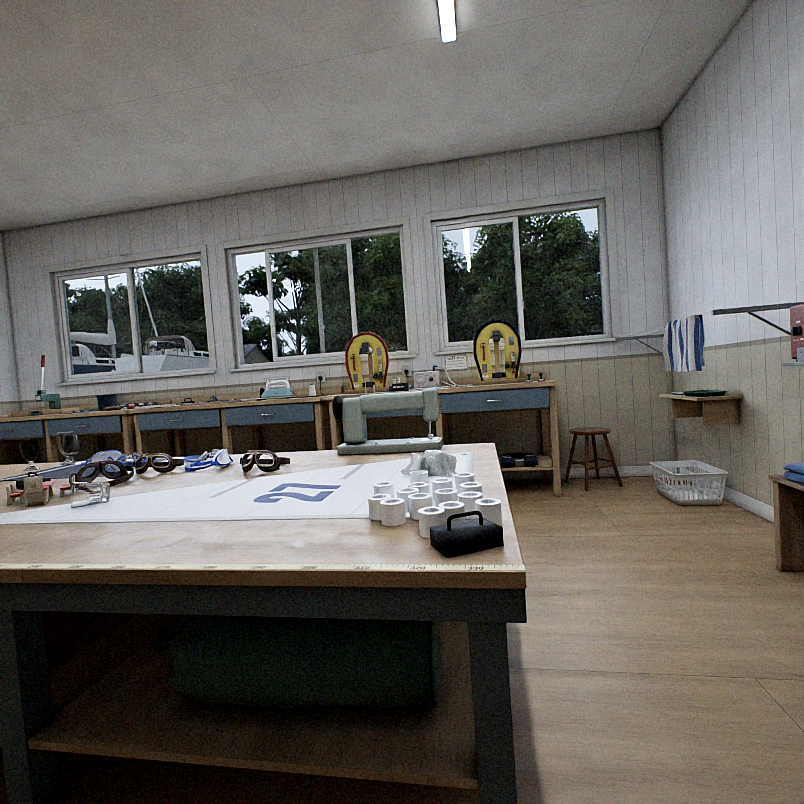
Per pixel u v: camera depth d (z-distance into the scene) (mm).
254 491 1494
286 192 4311
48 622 1301
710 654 1454
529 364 3998
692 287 3352
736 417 2848
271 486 1554
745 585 1880
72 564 927
